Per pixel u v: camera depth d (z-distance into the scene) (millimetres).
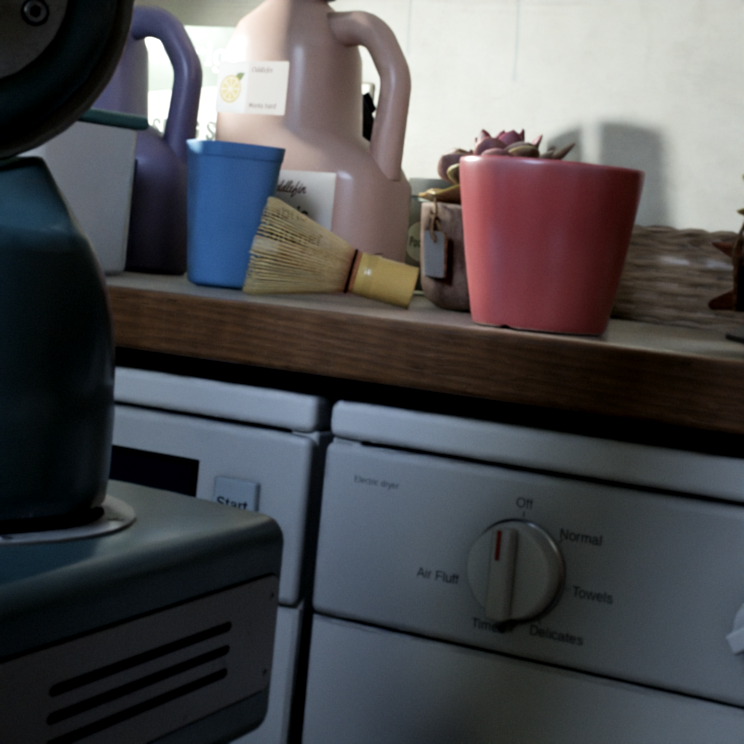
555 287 1006
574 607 955
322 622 1039
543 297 1007
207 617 601
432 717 1000
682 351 951
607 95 1753
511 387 956
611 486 953
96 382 596
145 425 1105
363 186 1328
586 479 971
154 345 1078
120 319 1092
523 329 1014
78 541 573
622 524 943
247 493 1058
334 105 1369
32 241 565
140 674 561
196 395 1089
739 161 1682
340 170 1332
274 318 1035
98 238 1270
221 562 611
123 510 632
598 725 950
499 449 984
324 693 1036
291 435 1055
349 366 1008
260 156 1235
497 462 989
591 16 1765
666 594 929
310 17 1374
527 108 1796
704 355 929
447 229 1211
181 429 1091
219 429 1078
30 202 583
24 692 499
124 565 555
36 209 582
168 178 1433
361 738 1023
